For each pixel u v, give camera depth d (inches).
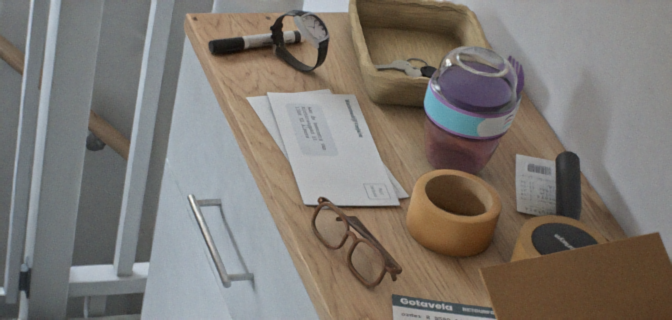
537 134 78.33
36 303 108.50
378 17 83.10
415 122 77.16
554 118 78.95
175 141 84.44
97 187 149.72
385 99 77.43
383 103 77.71
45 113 100.34
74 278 109.46
